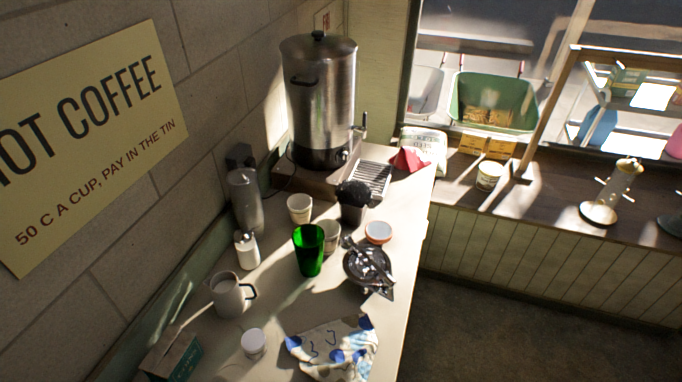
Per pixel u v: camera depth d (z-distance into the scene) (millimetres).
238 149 1045
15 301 544
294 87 1075
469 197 1738
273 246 1110
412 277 1031
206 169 943
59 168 563
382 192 1274
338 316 936
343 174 1257
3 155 486
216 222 1019
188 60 794
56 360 632
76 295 644
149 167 745
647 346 1810
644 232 1580
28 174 521
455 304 1973
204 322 918
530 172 1864
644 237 1558
